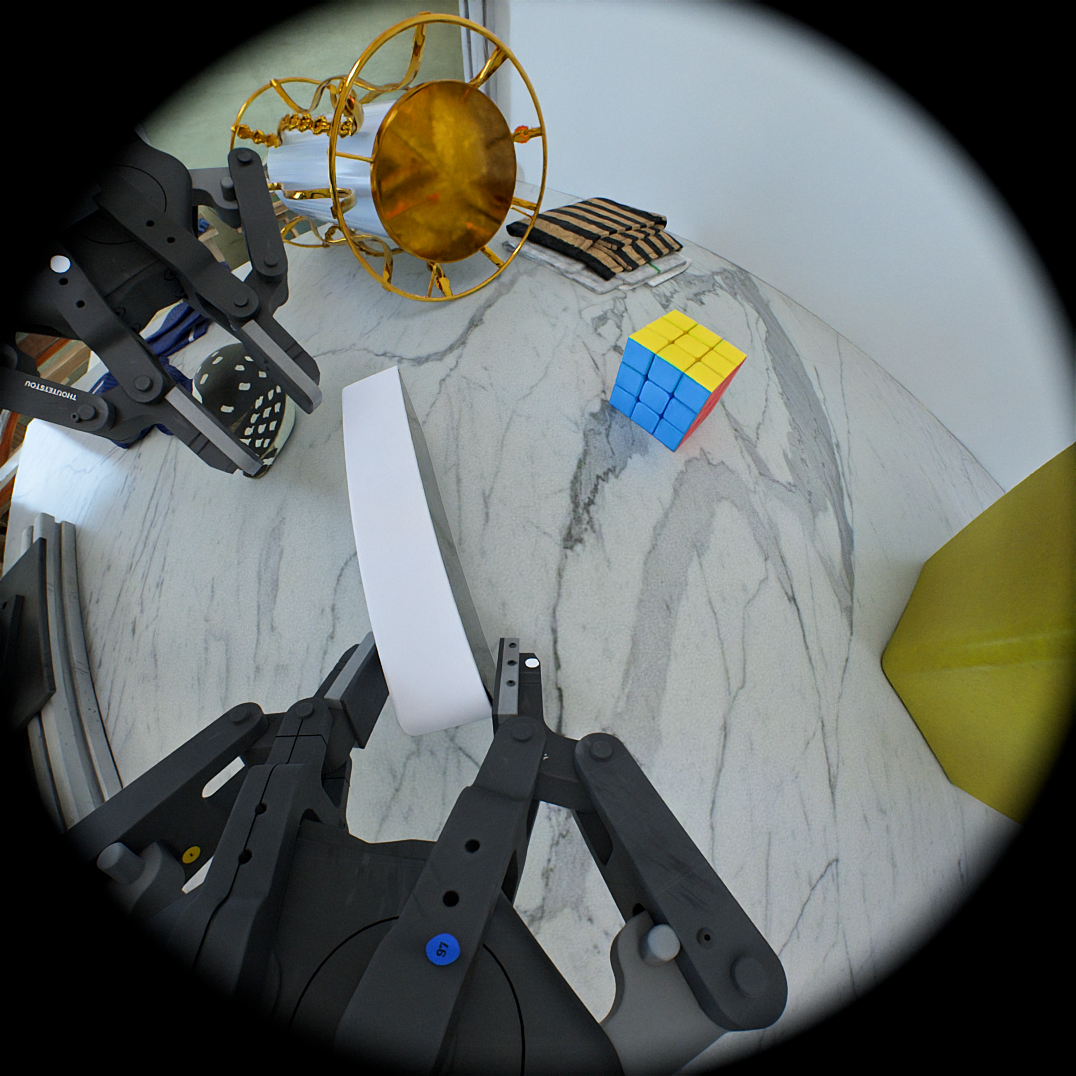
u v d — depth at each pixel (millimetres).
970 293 165
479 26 95
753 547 179
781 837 115
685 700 146
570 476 192
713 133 234
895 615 163
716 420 216
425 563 104
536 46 246
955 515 201
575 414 210
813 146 183
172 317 259
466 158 167
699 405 162
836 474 206
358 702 83
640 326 256
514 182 208
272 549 166
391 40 940
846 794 121
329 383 219
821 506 193
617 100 261
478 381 220
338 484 185
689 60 185
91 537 159
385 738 133
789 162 209
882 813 114
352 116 112
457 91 125
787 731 138
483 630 157
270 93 844
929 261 178
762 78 164
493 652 153
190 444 77
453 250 225
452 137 149
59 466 185
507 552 173
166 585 152
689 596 167
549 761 68
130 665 129
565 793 65
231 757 53
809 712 141
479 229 225
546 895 107
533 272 288
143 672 129
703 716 142
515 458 195
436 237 205
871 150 153
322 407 209
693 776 131
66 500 170
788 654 154
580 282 278
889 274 215
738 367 168
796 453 210
